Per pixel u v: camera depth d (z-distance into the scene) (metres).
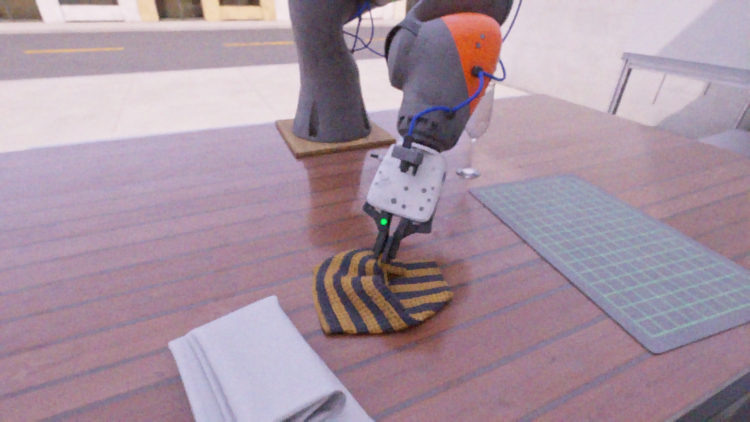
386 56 0.588
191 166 0.884
